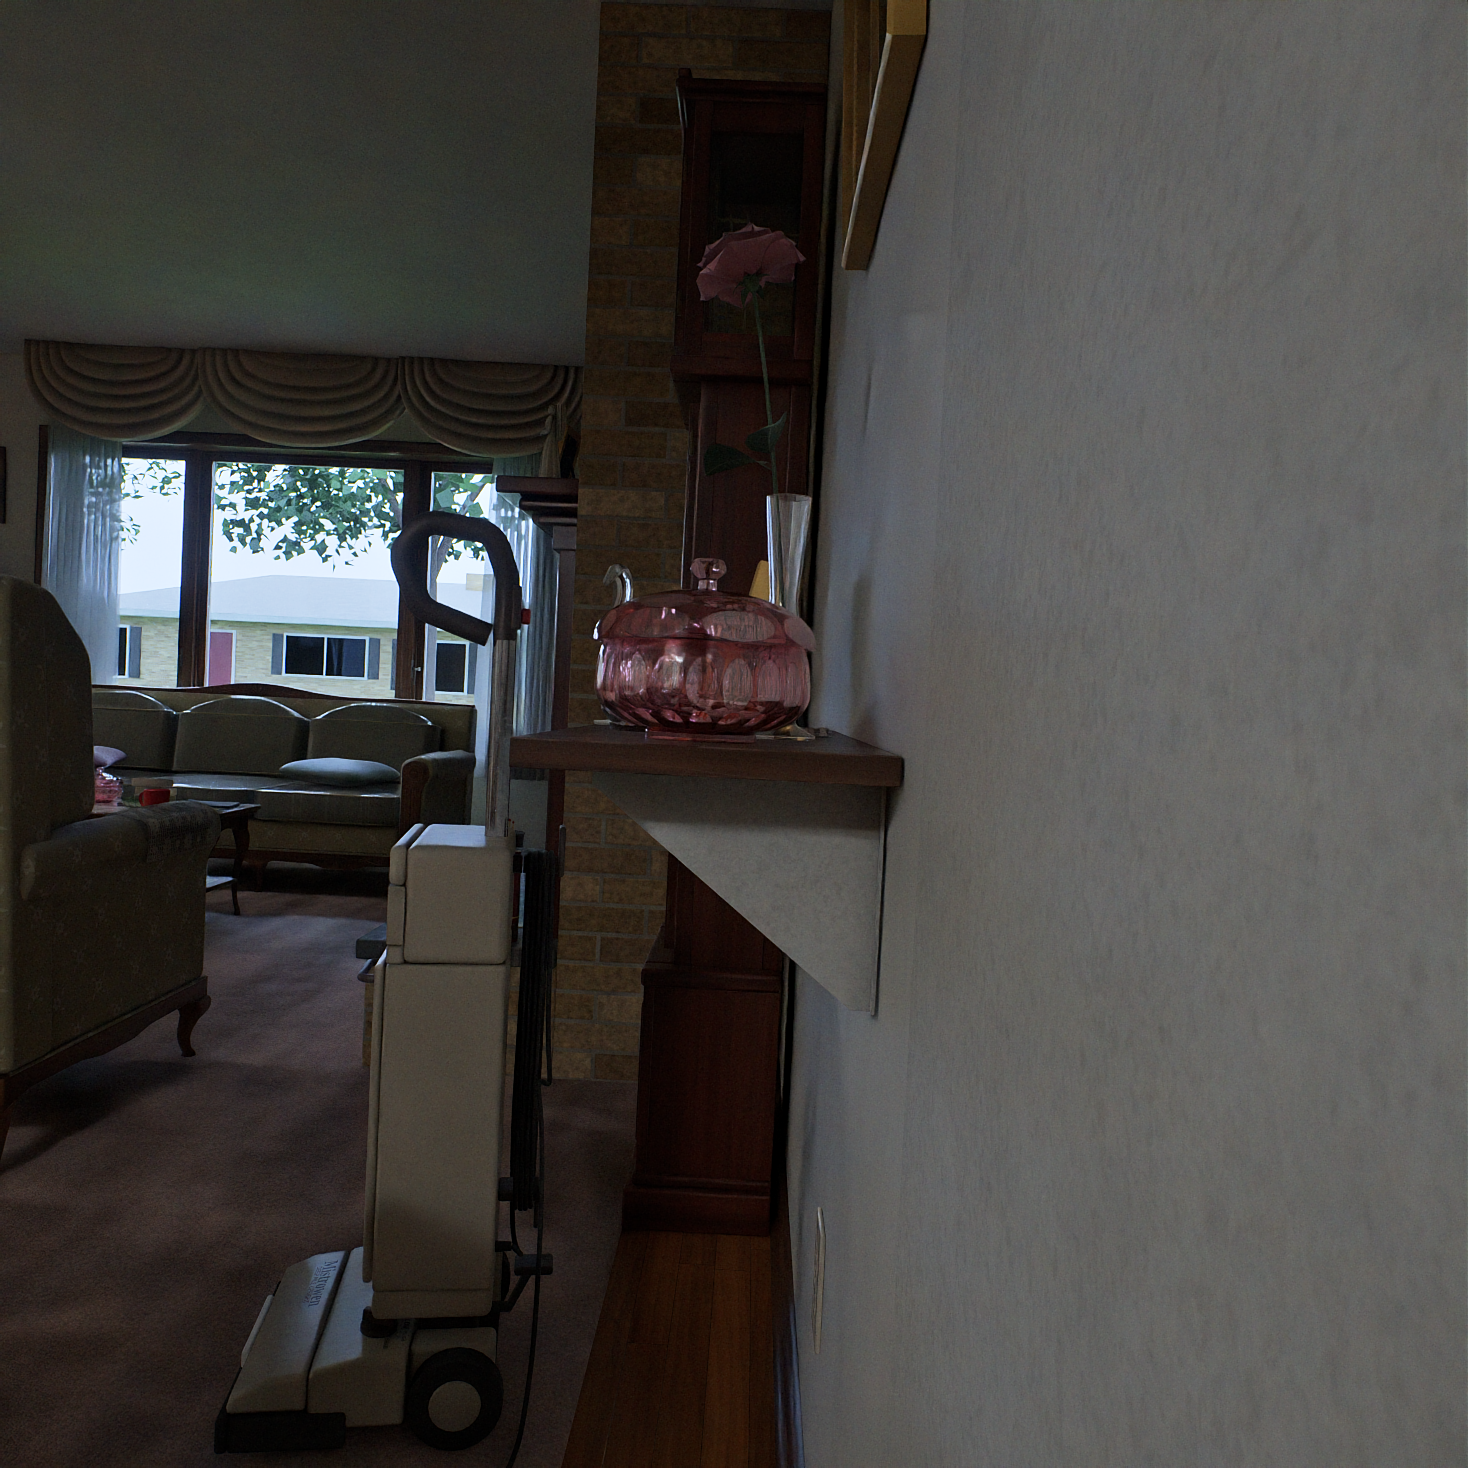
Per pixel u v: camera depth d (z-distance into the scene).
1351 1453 0.177
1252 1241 0.214
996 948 0.443
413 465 6.108
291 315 5.151
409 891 1.405
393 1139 1.411
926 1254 0.565
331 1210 2.016
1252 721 0.225
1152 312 0.297
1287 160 0.222
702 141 1.991
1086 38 0.376
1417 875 0.167
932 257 0.726
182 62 3.060
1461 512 0.161
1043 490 0.404
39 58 3.075
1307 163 0.213
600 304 2.712
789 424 2.035
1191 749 0.255
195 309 5.133
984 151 0.557
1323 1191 0.189
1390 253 0.183
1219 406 0.249
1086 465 0.351
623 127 2.700
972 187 0.587
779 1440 1.444
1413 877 0.168
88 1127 2.327
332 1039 2.974
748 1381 1.592
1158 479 0.286
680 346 2.032
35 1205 1.980
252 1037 2.958
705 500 2.041
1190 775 0.255
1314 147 0.211
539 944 1.515
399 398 5.734
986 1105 0.446
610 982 2.750
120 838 2.356
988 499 0.503
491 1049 1.425
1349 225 0.196
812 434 2.611
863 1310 0.812
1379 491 0.182
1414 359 0.174
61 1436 1.389
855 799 0.816
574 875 2.746
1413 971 0.167
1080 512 0.355
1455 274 0.165
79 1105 2.441
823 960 0.820
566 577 2.839
